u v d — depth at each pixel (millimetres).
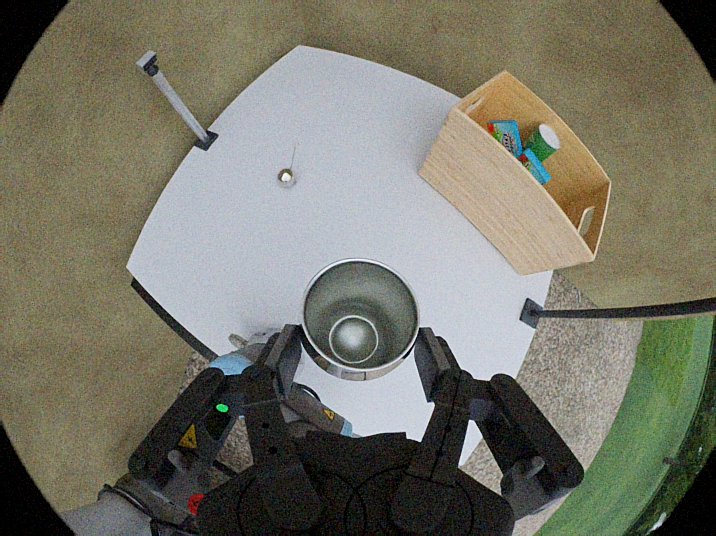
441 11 389
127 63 191
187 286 464
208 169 513
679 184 235
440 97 588
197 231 486
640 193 435
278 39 558
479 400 75
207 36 333
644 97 184
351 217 508
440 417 59
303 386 309
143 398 704
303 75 579
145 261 464
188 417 53
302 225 500
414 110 570
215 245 483
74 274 293
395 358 99
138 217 485
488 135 302
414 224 513
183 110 383
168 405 950
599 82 285
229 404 74
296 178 518
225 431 69
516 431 56
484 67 512
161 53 257
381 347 207
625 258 728
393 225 510
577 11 145
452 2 343
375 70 595
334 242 498
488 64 493
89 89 139
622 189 502
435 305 488
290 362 105
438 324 481
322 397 445
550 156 427
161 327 769
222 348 448
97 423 363
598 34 158
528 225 373
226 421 73
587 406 1137
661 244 463
